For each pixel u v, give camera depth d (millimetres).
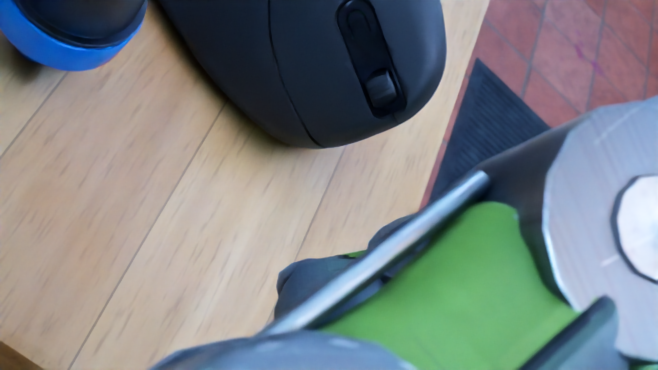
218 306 225
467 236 58
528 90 1918
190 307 220
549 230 53
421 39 222
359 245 264
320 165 266
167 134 235
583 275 54
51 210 205
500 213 58
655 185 56
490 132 1762
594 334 52
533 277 55
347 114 229
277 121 238
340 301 57
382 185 280
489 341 53
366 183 275
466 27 343
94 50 190
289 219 250
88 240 209
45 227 203
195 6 238
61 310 198
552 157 55
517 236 56
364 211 270
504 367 51
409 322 53
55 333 195
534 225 54
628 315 54
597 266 54
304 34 229
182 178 233
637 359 54
